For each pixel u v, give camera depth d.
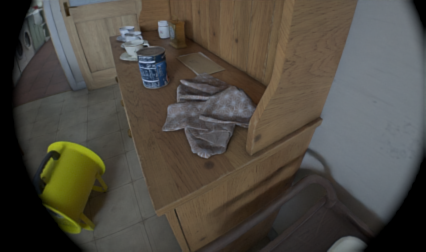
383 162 0.372
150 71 0.555
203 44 0.931
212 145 0.387
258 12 0.544
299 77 0.328
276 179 0.524
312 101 0.406
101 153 1.406
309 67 0.331
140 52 0.559
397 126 0.332
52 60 3.121
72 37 1.835
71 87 2.198
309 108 0.414
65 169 0.857
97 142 1.503
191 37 1.040
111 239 0.889
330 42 0.332
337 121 0.457
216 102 0.485
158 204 0.282
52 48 3.755
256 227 0.702
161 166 0.345
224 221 0.473
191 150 0.379
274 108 0.332
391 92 0.330
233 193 0.411
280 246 0.360
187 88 0.578
